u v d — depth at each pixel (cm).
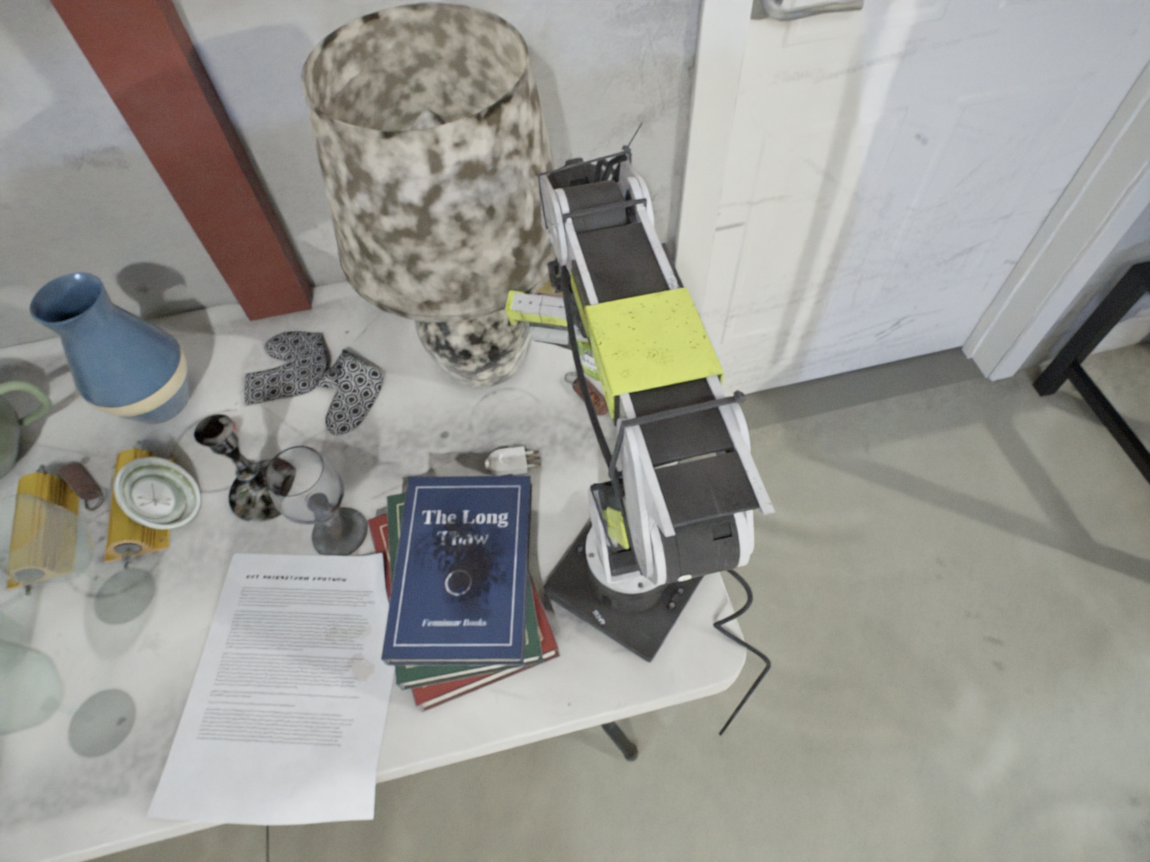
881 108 119.8
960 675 146.3
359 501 88.5
